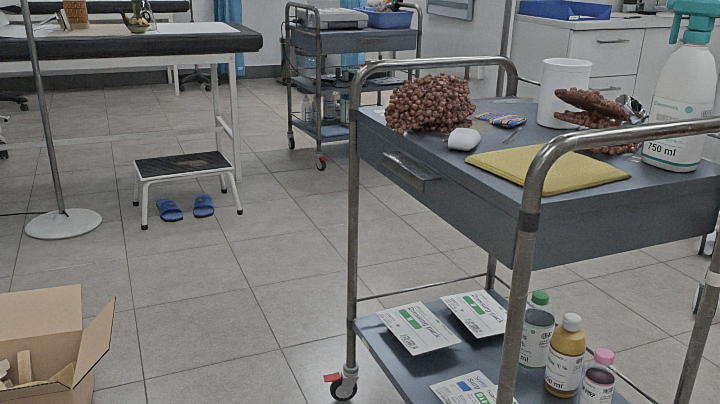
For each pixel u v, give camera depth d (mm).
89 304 2042
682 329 1973
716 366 1794
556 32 2758
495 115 1250
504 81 3140
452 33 3486
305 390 1659
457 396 1238
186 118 4377
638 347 1876
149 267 2290
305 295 2124
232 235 2567
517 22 3003
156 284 2174
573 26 2655
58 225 2548
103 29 2882
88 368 1396
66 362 1625
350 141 1348
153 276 2227
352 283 1480
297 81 3483
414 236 2593
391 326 1444
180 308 2030
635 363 1800
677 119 930
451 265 2354
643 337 1926
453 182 975
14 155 3510
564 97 1078
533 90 2959
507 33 3041
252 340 1870
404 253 2442
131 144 3757
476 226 929
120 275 2230
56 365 1620
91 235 2539
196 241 2506
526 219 799
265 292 2137
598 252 912
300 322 1967
